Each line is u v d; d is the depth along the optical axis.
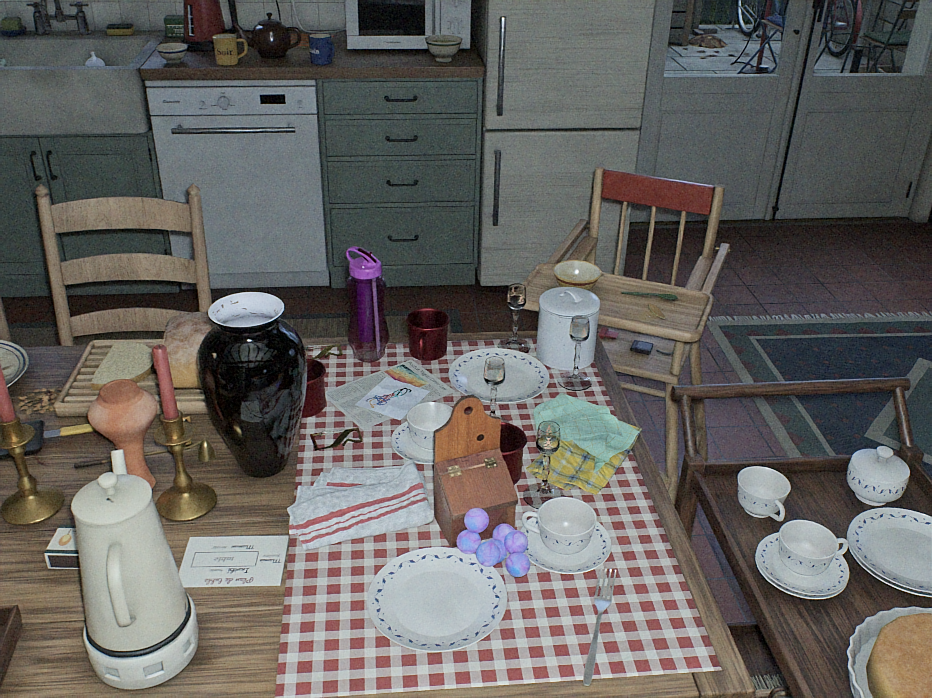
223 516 1.455
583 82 3.343
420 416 1.623
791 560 1.416
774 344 3.444
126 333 3.424
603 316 1.986
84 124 3.263
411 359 1.870
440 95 3.371
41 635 1.243
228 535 1.418
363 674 1.197
